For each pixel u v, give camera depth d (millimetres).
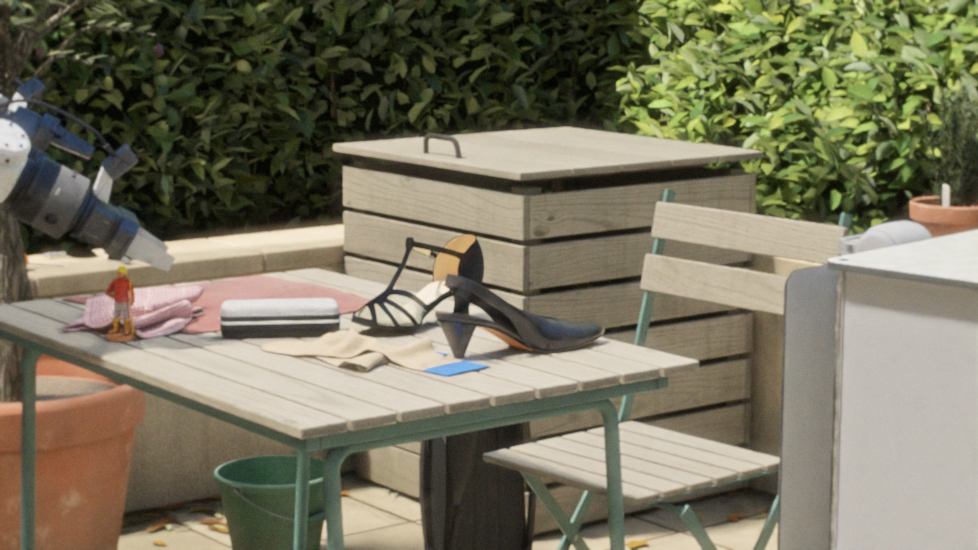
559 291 4278
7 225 3780
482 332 2809
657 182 4405
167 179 4870
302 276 3256
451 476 3916
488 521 4036
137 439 4490
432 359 2616
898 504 2432
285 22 5073
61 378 4051
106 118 4817
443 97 5561
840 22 4938
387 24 5337
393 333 2800
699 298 3315
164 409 4521
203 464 4601
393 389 2462
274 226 5290
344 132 5357
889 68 4796
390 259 4567
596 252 4308
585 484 3016
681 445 3252
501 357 2646
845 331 2455
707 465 3117
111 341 2740
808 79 5023
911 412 2404
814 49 5190
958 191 4257
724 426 4610
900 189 5011
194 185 4897
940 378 2371
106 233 2662
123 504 3890
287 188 5219
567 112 5704
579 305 4300
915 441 2405
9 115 2971
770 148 5184
